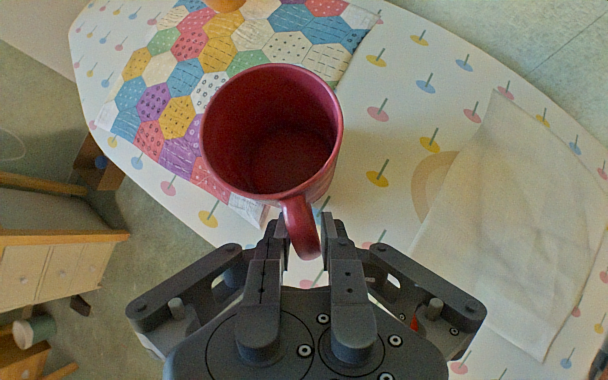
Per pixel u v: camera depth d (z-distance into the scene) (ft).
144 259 3.745
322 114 0.521
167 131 0.771
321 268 0.666
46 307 3.879
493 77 0.685
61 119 3.263
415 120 0.693
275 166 0.701
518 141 0.645
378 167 0.687
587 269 0.553
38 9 0.937
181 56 0.813
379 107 0.710
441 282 0.264
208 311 0.297
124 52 0.866
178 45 0.822
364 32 0.748
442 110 0.689
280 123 0.678
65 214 3.144
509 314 0.579
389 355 0.181
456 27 0.851
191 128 0.758
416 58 0.720
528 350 0.549
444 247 0.632
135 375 3.479
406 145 0.686
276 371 0.170
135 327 0.209
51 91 2.840
